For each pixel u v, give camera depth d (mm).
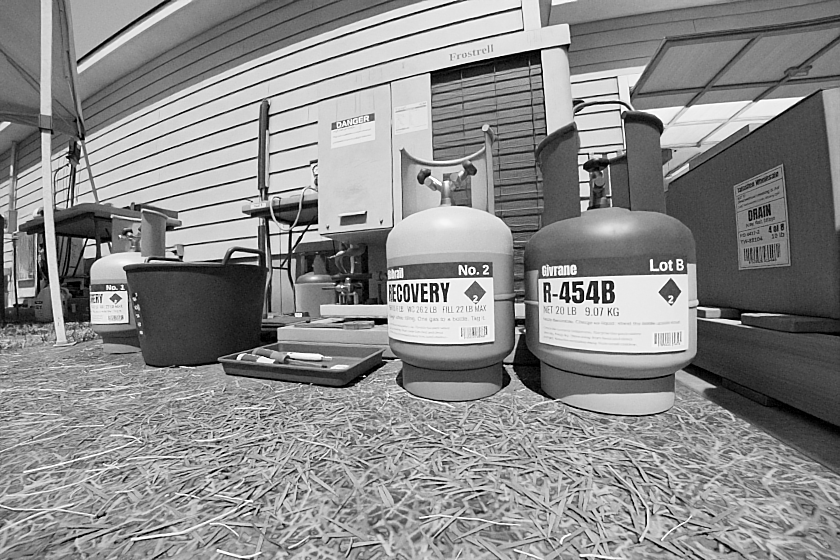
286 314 2114
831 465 216
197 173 2594
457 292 408
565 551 173
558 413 377
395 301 457
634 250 333
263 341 998
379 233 863
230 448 304
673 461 258
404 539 190
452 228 411
